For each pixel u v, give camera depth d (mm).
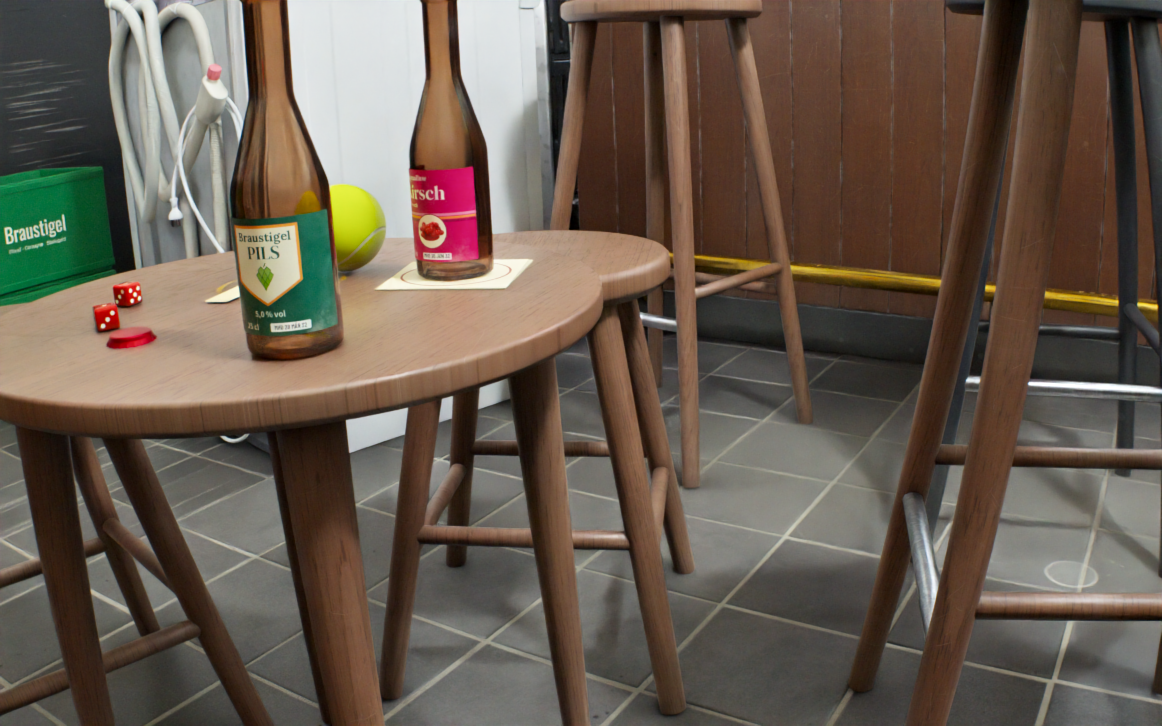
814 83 2066
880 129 2017
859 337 2162
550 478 787
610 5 1462
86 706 705
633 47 2272
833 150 2086
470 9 1757
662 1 1437
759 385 2021
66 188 2108
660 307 1953
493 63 1814
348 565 550
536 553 817
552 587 820
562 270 730
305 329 537
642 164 2346
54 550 665
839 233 2131
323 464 531
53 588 675
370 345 563
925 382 882
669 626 1011
